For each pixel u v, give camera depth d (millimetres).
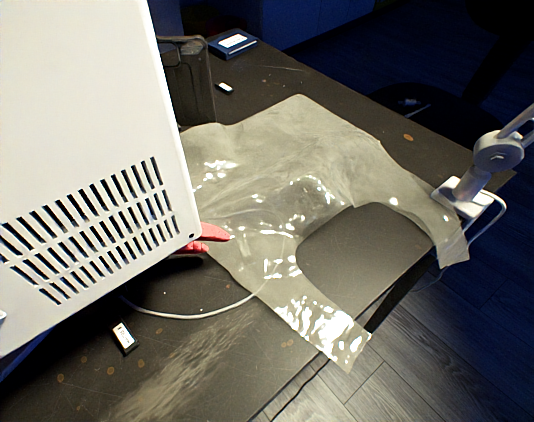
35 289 196
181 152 202
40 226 172
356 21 2473
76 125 151
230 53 691
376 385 976
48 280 198
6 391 311
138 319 349
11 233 166
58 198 168
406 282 739
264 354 325
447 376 992
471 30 2394
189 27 1967
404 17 2585
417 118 1010
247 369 316
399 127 549
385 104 1061
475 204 427
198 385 309
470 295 1150
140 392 306
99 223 203
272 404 947
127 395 305
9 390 312
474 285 1173
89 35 133
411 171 483
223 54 692
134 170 195
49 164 154
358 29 2483
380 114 573
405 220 427
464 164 491
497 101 1863
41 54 127
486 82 1054
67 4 123
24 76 128
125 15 136
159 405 299
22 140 141
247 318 347
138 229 220
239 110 588
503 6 929
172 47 1816
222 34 778
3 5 115
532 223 1340
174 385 309
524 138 359
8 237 165
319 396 959
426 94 1091
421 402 951
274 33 1957
